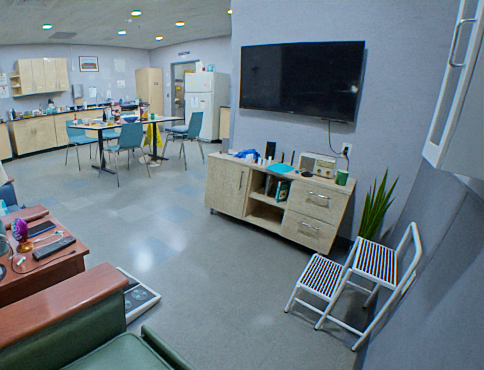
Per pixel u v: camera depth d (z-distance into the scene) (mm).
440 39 680
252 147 2043
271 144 1783
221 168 1993
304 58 1342
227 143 2062
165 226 2163
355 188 1381
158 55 6616
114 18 3799
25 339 551
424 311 443
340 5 1034
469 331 244
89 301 628
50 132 5465
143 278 1575
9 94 5115
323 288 1002
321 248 1423
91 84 6206
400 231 1024
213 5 3064
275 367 888
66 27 4093
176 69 7715
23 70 4805
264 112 1829
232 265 1593
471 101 253
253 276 1463
